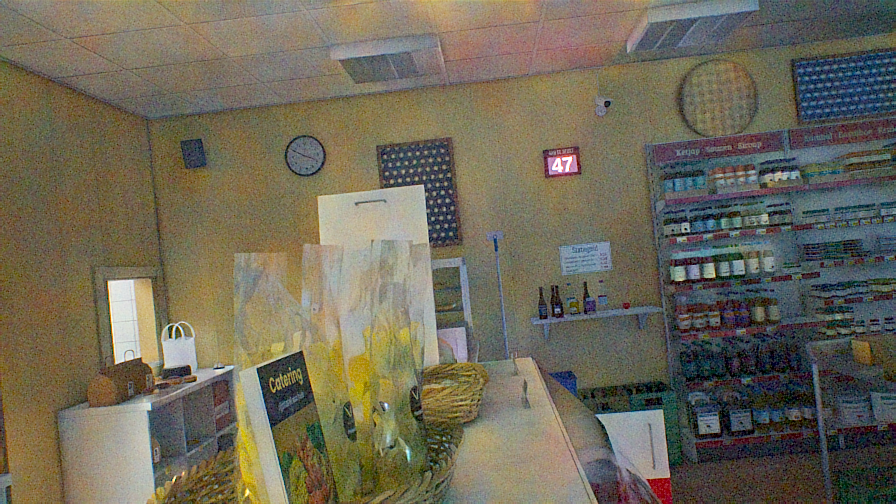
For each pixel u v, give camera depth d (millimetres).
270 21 3726
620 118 5356
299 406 564
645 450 2837
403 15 3845
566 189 5364
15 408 3675
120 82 4499
